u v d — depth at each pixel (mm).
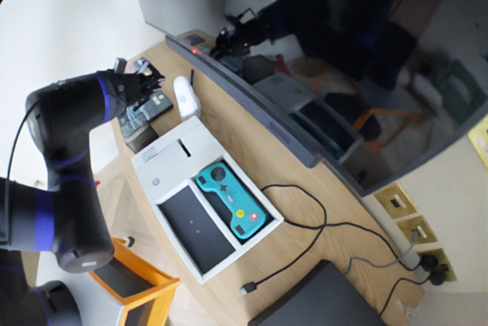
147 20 428
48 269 239
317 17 95
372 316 219
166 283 528
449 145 66
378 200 331
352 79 111
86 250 134
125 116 462
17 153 373
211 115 473
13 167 367
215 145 370
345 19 80
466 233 136
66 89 124
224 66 258
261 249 331
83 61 487
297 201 374
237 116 471
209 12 182
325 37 103
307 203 372
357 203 371
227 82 386
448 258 184
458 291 145
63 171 163
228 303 282
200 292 289
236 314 272
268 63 177
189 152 399
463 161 123
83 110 158
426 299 239
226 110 481
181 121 464
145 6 349
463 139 113
